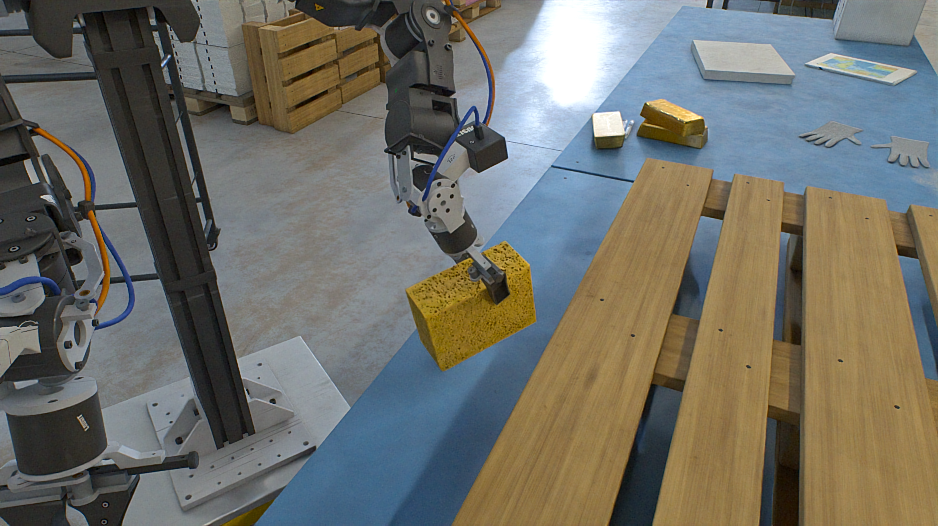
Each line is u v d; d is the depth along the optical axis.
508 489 0.676
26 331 0.404
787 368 0.872
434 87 0.791
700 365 0.843
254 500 0.911
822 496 0.673
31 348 0.409
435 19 0.793
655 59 2.596
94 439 0.457
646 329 0.905
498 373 1.033
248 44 3.177
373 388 1.001
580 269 1.292
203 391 0.910
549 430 0.745
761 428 0.752
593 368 0.835
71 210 0.577
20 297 0.421
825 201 1.243
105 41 0.653
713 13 3.346
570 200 1.545
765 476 0.869
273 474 0.949
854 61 2.570
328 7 0.743
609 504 0.662
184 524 0.878
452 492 0.841
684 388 0.808
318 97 3.590
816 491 0.678
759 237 1.124
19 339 0.386
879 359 0.857
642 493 0.844
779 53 2.696
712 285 0.998
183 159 0.743
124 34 0.652
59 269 0.493
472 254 0.829
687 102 2.157
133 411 1.051
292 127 3.294
